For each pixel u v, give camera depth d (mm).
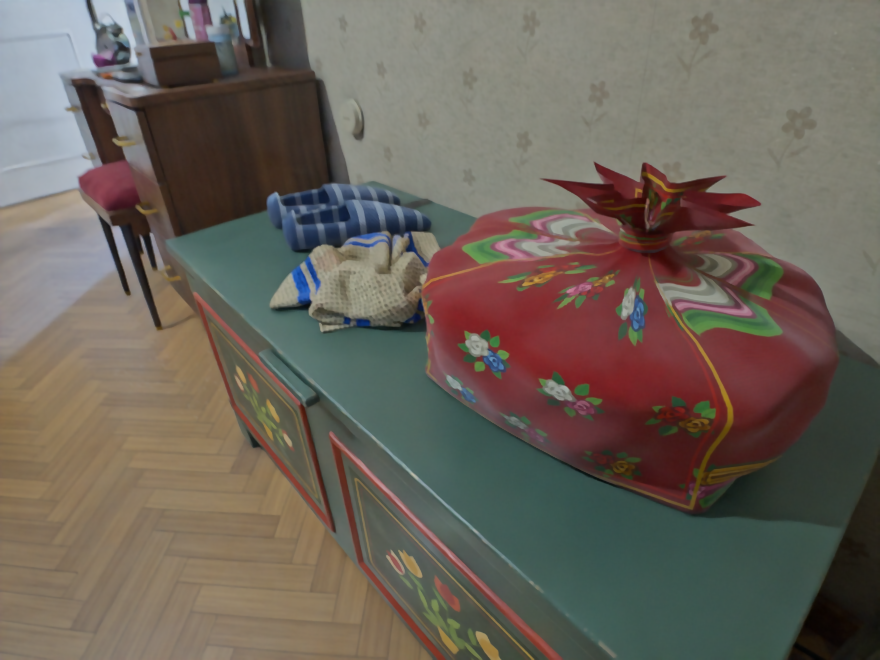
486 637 491
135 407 1248
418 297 610
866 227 519
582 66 699
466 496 408
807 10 483
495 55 804
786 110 535
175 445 1135
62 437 1162
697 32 571
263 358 592
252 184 1208
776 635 305
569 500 401
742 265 441
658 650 303
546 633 389
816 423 459
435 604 571
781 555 351
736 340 353
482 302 409
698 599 328
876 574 650
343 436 580
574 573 349
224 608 816
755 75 544
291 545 915
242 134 1143
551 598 335
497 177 909
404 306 596
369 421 485
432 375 523
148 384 1325
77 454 1115
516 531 379
